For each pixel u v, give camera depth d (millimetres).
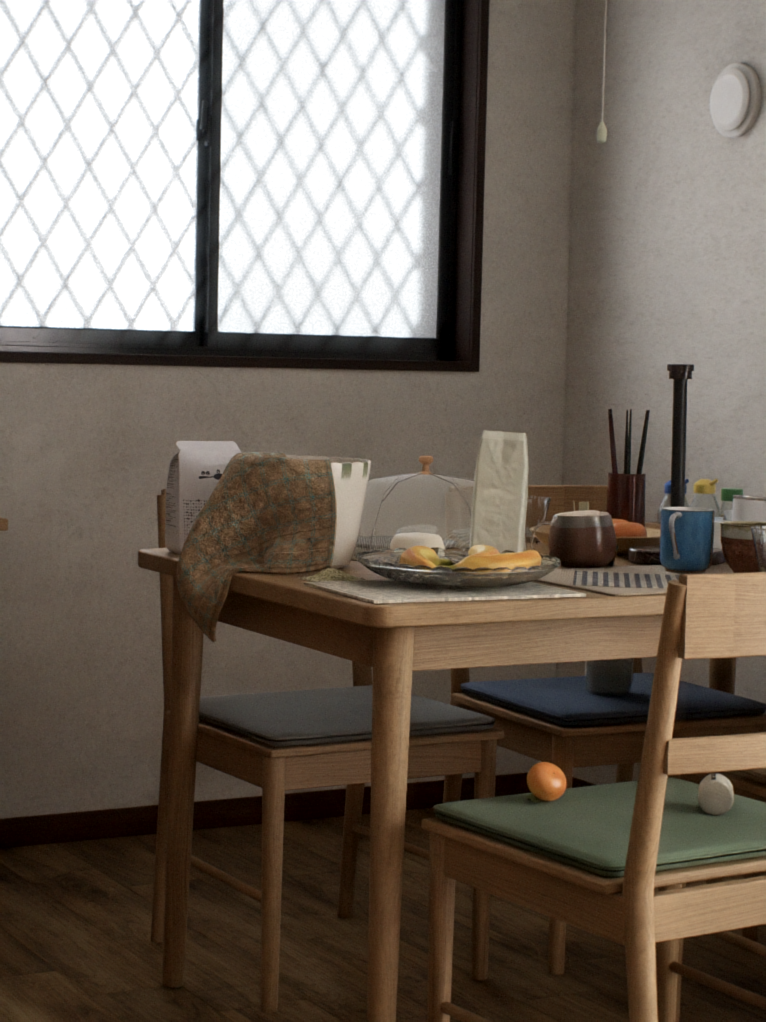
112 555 4351
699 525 3137
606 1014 3286
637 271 4600
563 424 4861
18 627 4266
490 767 3422
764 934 3769
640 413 4598
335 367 4558
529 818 2654
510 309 4769
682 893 2459
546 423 4839
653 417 4557
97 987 3362
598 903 2463
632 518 3682
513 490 3047
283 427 4517
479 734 3397
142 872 4108
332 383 4566
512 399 4790
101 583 4345
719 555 3275
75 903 3867
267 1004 3251
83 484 4309
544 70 4764
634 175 4605
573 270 4818
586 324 4775
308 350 4614
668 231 4500
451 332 4784
